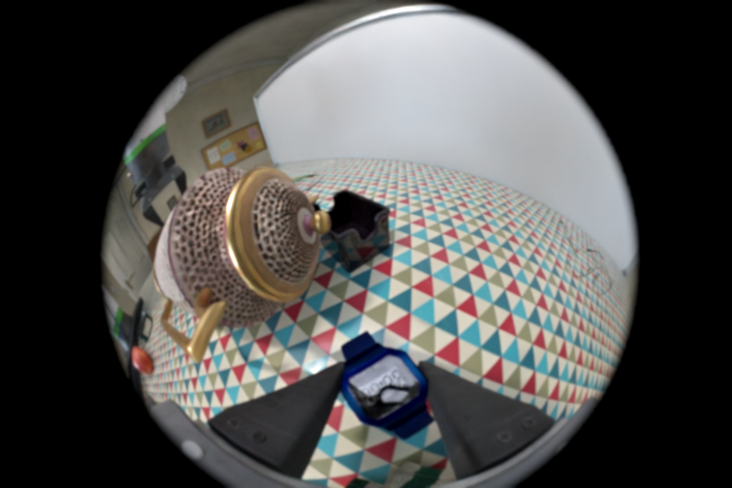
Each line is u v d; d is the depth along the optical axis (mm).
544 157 167
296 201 90
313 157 642
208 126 671
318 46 173
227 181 78
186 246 50
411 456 52
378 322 129
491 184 300
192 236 54
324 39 137
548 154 153
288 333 128
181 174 134
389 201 261
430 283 148
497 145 240
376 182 327
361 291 152
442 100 236
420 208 237
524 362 78
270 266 77
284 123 553
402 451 56
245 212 62
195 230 56
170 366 74
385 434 68
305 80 322
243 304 89
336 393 57
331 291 155
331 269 174
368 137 436
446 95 219
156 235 567
